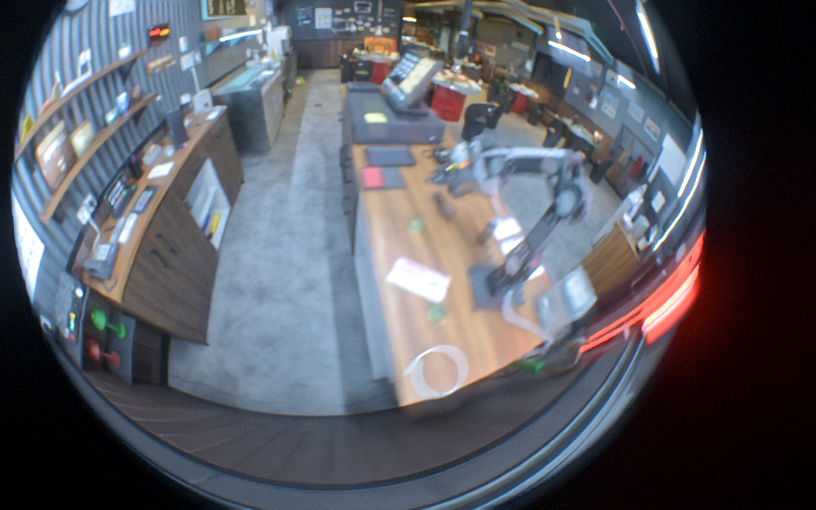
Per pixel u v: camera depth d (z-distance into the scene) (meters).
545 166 0.302
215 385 0.718
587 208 0.229
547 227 0.309
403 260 0.547
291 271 1.422
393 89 0.981
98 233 0.488
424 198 0.726
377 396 0.833
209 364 0.815
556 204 0.282
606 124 2.577
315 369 0.943
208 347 0.901
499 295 0.426
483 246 0.584
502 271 0.437
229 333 1.015
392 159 0.878
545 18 1.892
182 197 0.962
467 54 7.288
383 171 0.816
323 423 0.574
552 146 3.131
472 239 0.604
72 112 0.263
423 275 0.515
